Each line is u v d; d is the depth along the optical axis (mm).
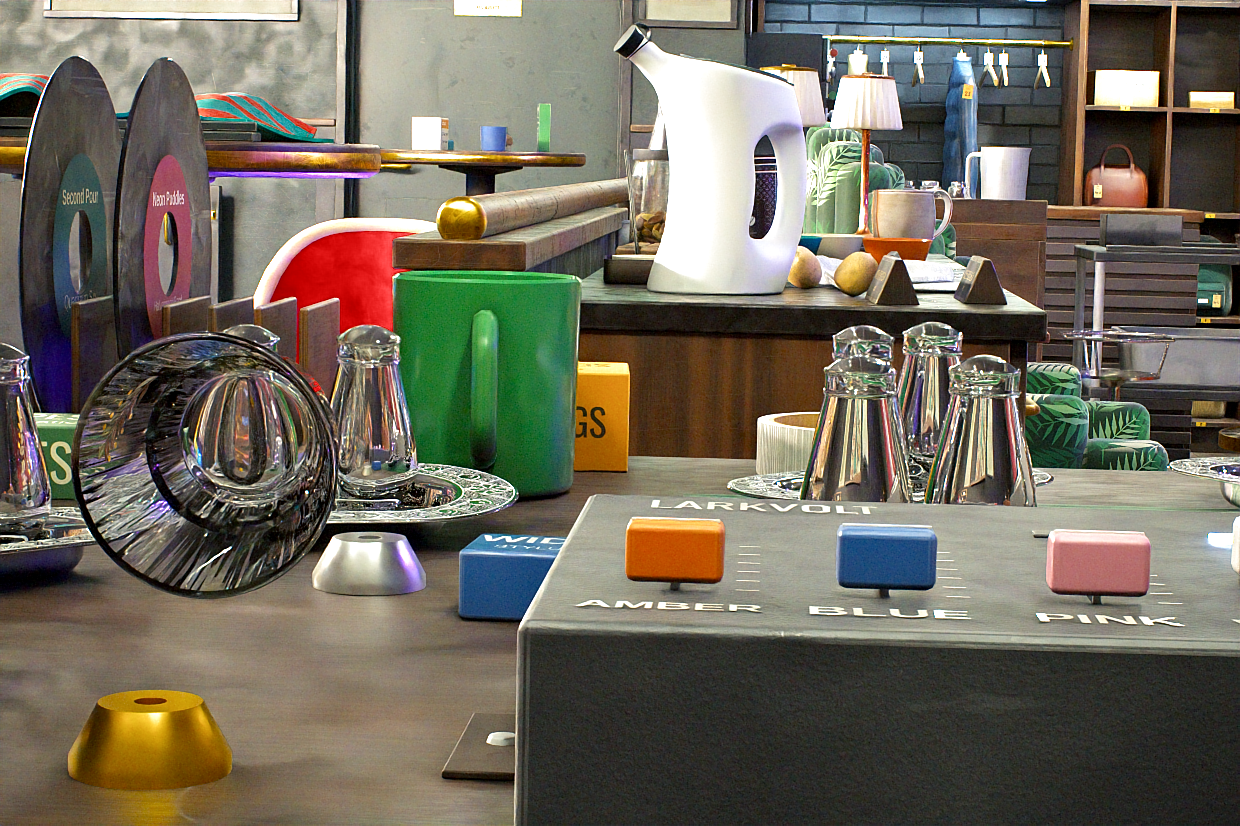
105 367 1110
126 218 1027
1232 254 6108
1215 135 9430
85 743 556
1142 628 497
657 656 493
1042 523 641
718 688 492
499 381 1009
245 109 2778
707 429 2491
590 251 3501
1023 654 488
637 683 493
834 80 9512
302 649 708
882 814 493
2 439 800
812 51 8213
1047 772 490
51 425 993
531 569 752
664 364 2487
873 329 954
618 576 546
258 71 7643
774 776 494
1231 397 6142
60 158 1067
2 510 799
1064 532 524
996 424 811
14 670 670
